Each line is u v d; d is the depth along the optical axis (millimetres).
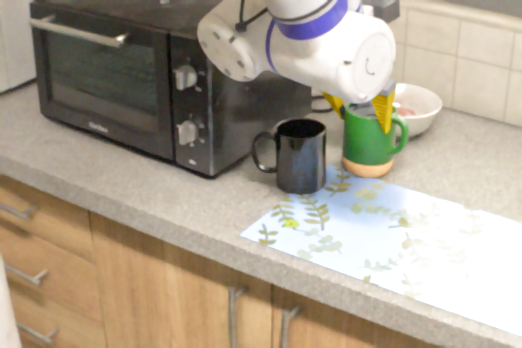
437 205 1232
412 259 1104
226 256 1153
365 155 1275
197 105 1230
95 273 1423
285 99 1395
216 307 1274
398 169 1335
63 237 1434
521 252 1118
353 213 1210
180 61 1215
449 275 1071
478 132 1464
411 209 1221
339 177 1307
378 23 907
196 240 1174
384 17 1181
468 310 1003
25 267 1554
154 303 1360
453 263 1095
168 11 1292
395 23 1542
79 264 1440
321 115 1520
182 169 1329
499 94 1481
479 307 1008
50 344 1542
